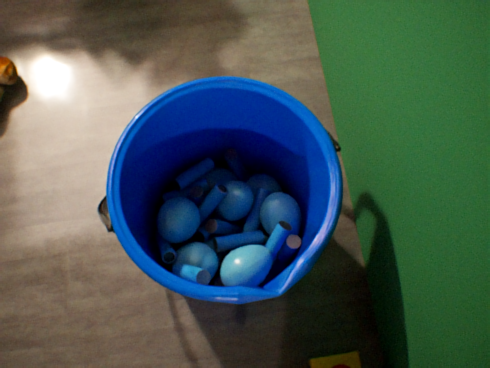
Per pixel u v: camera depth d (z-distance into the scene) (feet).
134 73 3.380
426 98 1.898
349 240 3.105
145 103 3.324
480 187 1.599
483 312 1.684
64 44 3.432
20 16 3.487
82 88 3.347
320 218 2.366
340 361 2.749
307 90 3.363
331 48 3.108
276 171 2.996
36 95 3.330
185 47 3.435
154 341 2.936
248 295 2.145
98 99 3.328
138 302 2.992
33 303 2.981
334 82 3.155
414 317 2.339
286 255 2.829
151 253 2.546
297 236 2.755
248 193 2.796
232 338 2.946
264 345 2.938
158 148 2.615
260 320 2.975
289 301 3.005
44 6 3.509
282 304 3.000
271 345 2.939
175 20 3.489
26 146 3.237
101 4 3.517
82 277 3.026
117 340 2.934
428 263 2.096
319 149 2.360
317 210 2.509
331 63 3.159
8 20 3.478
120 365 2.898
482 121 1.531
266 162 2.985
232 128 2.749
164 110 2.406
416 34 1.899
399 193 2.320
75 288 3.008
